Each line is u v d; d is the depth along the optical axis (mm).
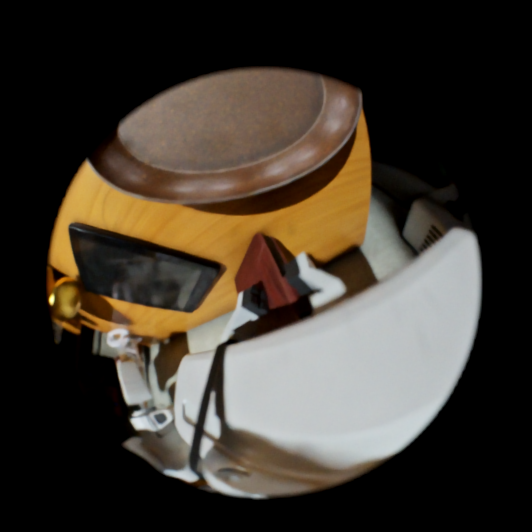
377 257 183
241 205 103
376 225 204
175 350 276
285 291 88
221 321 257
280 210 117
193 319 239
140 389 106
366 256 193
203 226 108
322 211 127
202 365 68
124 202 57
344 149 69
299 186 100
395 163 248
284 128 52
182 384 73
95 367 387
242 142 57
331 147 54
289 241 153
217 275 164
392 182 223
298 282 74
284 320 87
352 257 204
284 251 164
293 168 69
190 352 255
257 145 61
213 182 70
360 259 196
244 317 91
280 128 51
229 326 86
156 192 54
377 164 283
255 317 97
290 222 131
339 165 84
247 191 72
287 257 174
